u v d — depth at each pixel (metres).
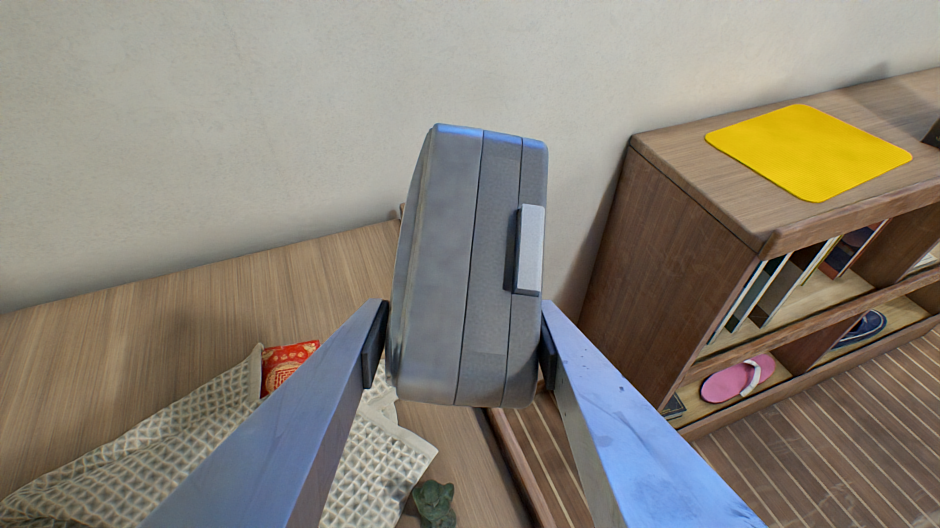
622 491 0.072
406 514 0.375
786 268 0.814
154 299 0.529
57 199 0.476
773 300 0.857
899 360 1.366
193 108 0.466
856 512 1.073
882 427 1.219
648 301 0.799
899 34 0.818
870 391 1.293
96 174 0.474
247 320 0.510
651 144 0.705
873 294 0.924
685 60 0.670
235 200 0.551
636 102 0.689
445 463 0.404
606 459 0.079
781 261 0.750
